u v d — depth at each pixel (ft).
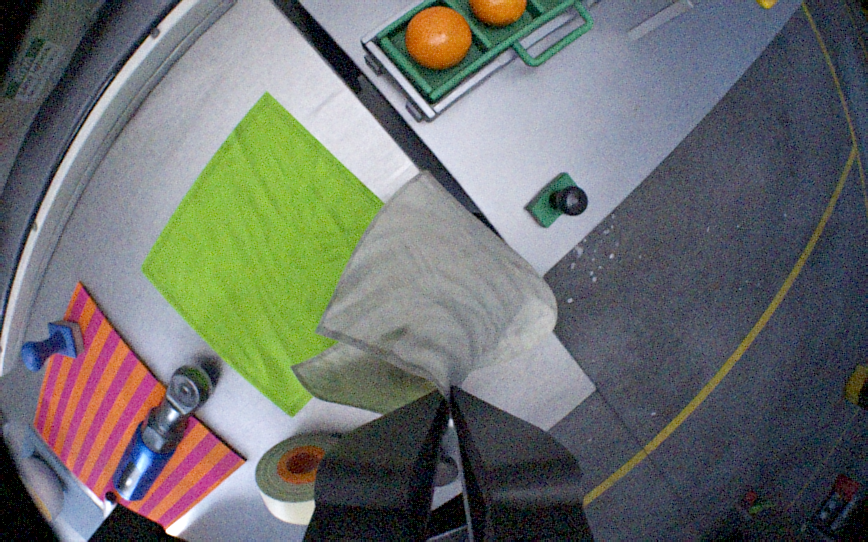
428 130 1.205
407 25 1.002
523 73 1.211
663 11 0.970
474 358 0.538
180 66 0.645
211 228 0.730
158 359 0.761
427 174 0.791
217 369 0.791
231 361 0.787
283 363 0.807
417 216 0.681
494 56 1.037
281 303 0.783
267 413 0.830
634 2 1.208
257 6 0.651
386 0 1.094
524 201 1.297
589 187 1.323
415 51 0.931
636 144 1.320
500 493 0.189
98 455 0.758
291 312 0.790
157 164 0.681
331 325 0.540
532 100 1.234
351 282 0.581
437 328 0.470
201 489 0.832
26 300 0.598
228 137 0.700
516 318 0.811
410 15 0.957
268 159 0.725
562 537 0.165
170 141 0.677
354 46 1.113
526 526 0.177
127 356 0.730
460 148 1.232
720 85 1.332
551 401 0.937
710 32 1.277
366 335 0.486
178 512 0.837
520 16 0.977
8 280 0.511
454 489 0.954
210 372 0.789
